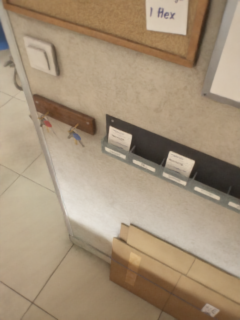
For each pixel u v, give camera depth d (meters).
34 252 1.676
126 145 0.762
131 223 1.131
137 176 0.870
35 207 1.852
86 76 0.674
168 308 1.438
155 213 0.978
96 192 1.089
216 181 0.704
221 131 0.593
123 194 0.995
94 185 1.055
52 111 0.822
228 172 0.662
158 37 0.503
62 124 0.870
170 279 1.226
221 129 0.590
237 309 1.112
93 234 1.450
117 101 0.682
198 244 0.984
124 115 0.705
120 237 1.241
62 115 0.811
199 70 0.520
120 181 0.942
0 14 0.662
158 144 0.713
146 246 1.163
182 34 0.474
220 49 0.462
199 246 0.991
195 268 1.087
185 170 0.715
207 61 0.500
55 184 1.220
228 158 0.637
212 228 0.870
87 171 1.005
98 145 0.855
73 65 0.669
